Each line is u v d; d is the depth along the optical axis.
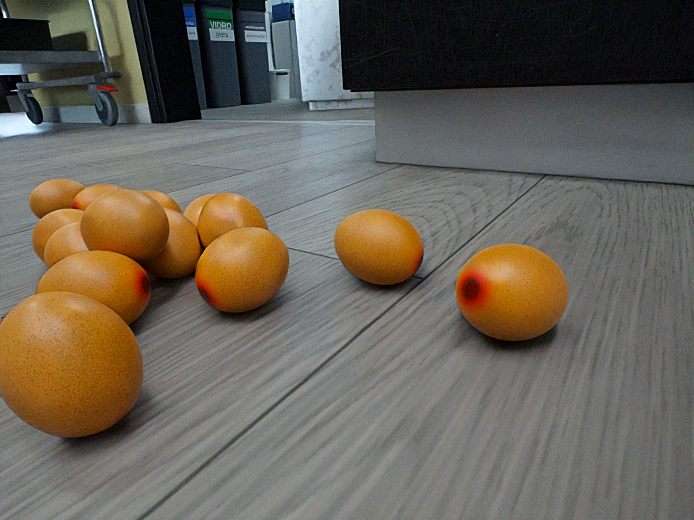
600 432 0.150
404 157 0.616
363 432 0.156
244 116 1.720
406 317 0.229
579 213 0.374
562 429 0.152
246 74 2.585
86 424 0.147
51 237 0.267
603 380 0.175
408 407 0.167
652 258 0.281
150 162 0.763
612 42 0.396
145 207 0.233
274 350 0.207
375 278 0.250
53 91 2.042
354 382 0.182
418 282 0.267
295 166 0.651
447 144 0.573
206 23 2.297
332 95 1.776
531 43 0.434
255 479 0.140
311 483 0.138
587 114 0.470
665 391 0.167
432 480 0.136
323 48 1.711
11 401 0.139
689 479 0.131
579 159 0.489
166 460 0.149
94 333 0.147
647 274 0.260
